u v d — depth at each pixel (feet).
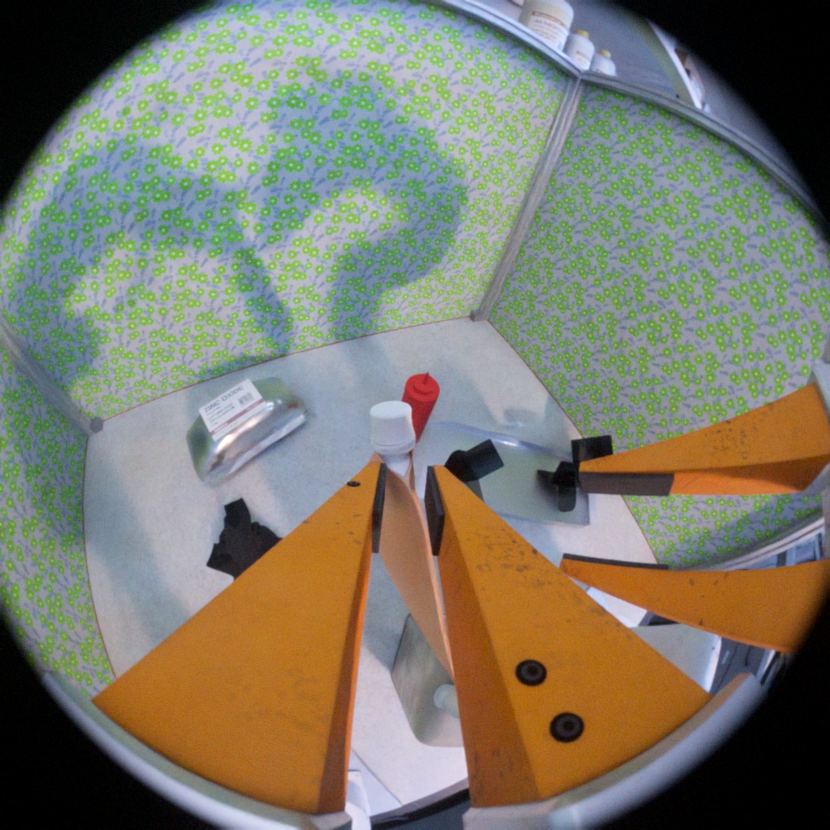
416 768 0.661
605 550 1.562
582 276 1.651
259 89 0.546
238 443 1.375
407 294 2.109
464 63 0.691
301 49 0.439
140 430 1.431
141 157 0.490
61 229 0.405
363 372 2.064
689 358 1.135
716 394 1.010
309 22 0.312
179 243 0.960
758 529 0.724
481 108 0.979
